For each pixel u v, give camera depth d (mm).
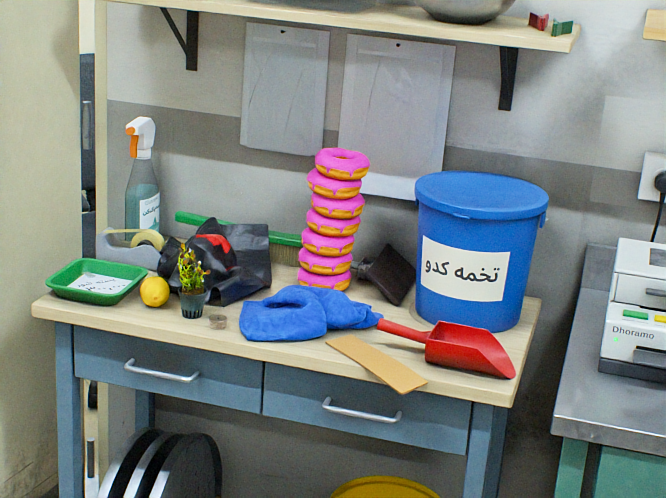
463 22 1922
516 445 2333
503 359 1909
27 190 2199
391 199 2235
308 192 2281
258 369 1968
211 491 2513
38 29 2131
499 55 2083
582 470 1714
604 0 1999
